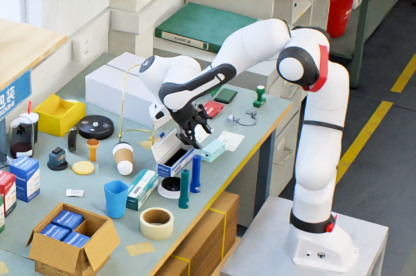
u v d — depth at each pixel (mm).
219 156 3433
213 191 3272
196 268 3688
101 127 3556
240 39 3017
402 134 4976
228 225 3887
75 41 3806
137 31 3993
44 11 3641
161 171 3339
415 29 5865
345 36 5439
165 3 4491
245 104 3701
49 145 3528
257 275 3189
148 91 3598
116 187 3178
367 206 4515
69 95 3801
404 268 4165
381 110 5162
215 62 3058
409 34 5818
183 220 3154
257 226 3391
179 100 3136
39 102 3784
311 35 2955
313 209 3141
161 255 3019
